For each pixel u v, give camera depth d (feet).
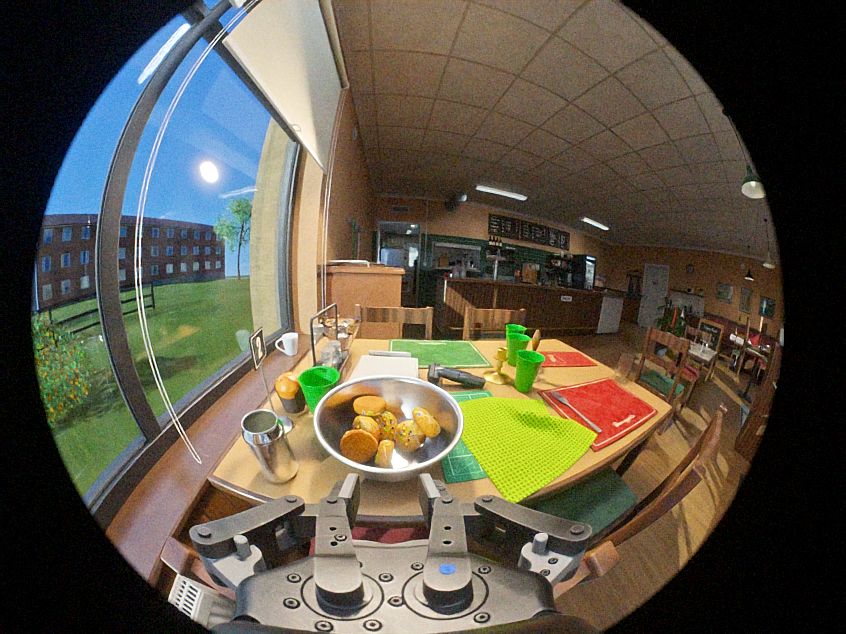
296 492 0.702
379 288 4.550
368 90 4.203
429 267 17.047
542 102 3.571
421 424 1.055
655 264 11.979
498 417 1.366
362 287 4.515
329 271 4.346
